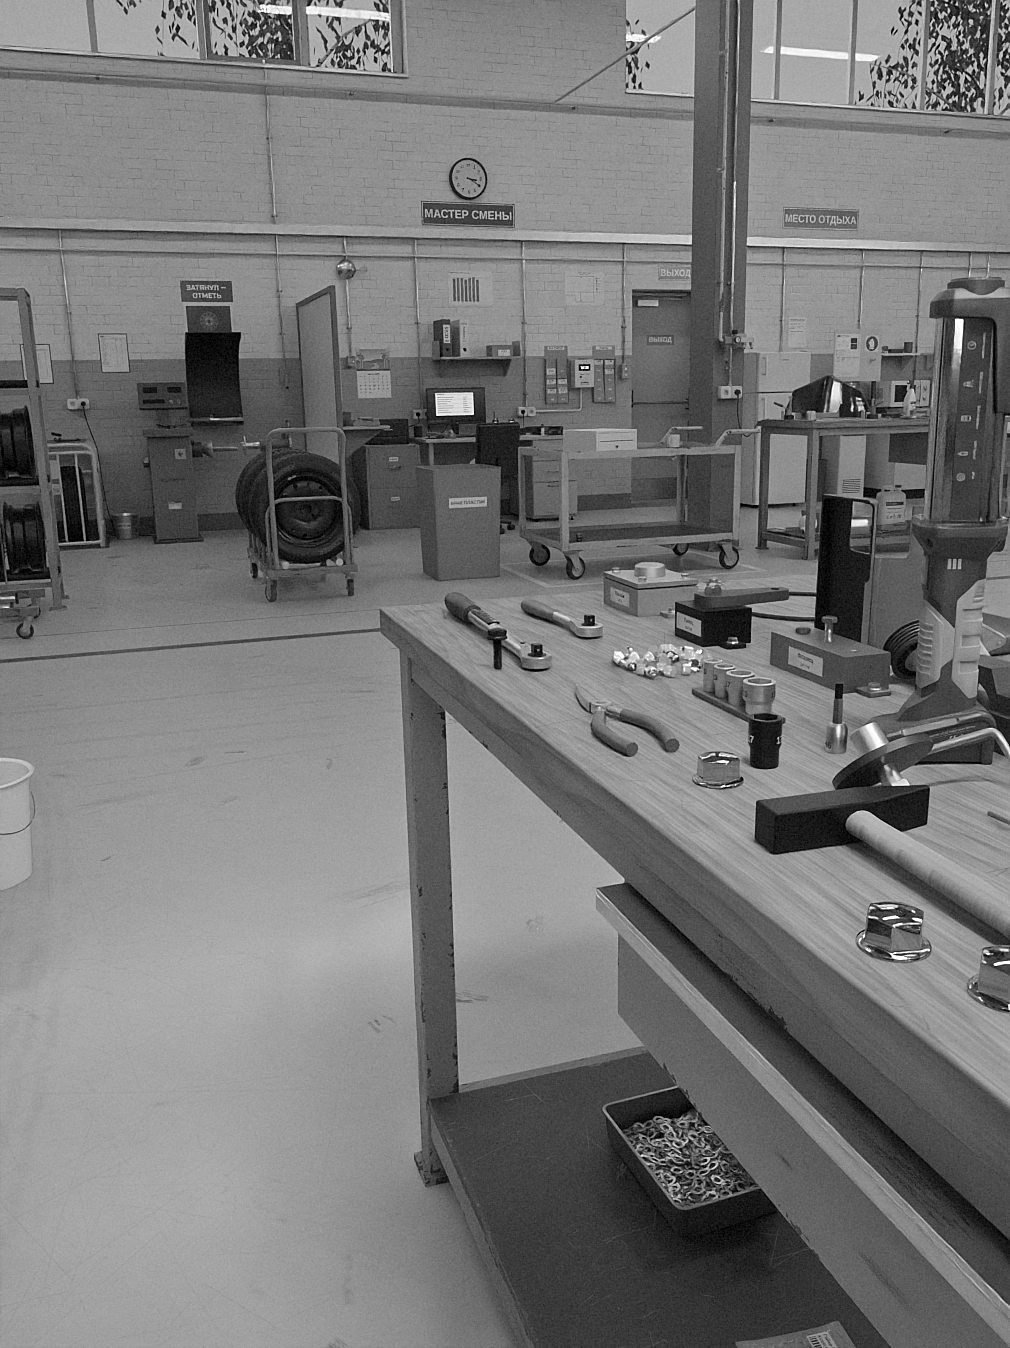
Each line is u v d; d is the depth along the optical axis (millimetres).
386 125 9782
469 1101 1653
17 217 8991
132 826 3130
